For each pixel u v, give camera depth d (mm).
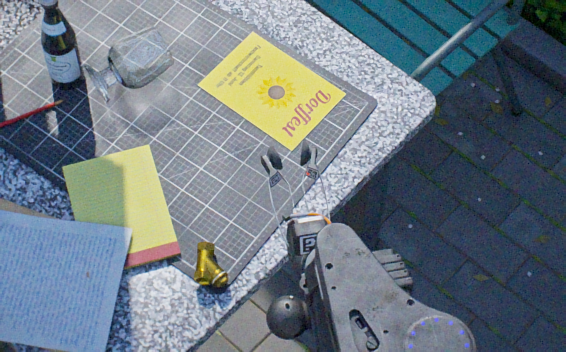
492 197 2945
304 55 2263
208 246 2015
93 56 2262
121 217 2069
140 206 2080
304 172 1927
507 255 2860
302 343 2745
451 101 3102
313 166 1924
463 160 3003
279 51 2262
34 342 1952
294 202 2092
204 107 2199
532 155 3008
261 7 2324
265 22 2305
